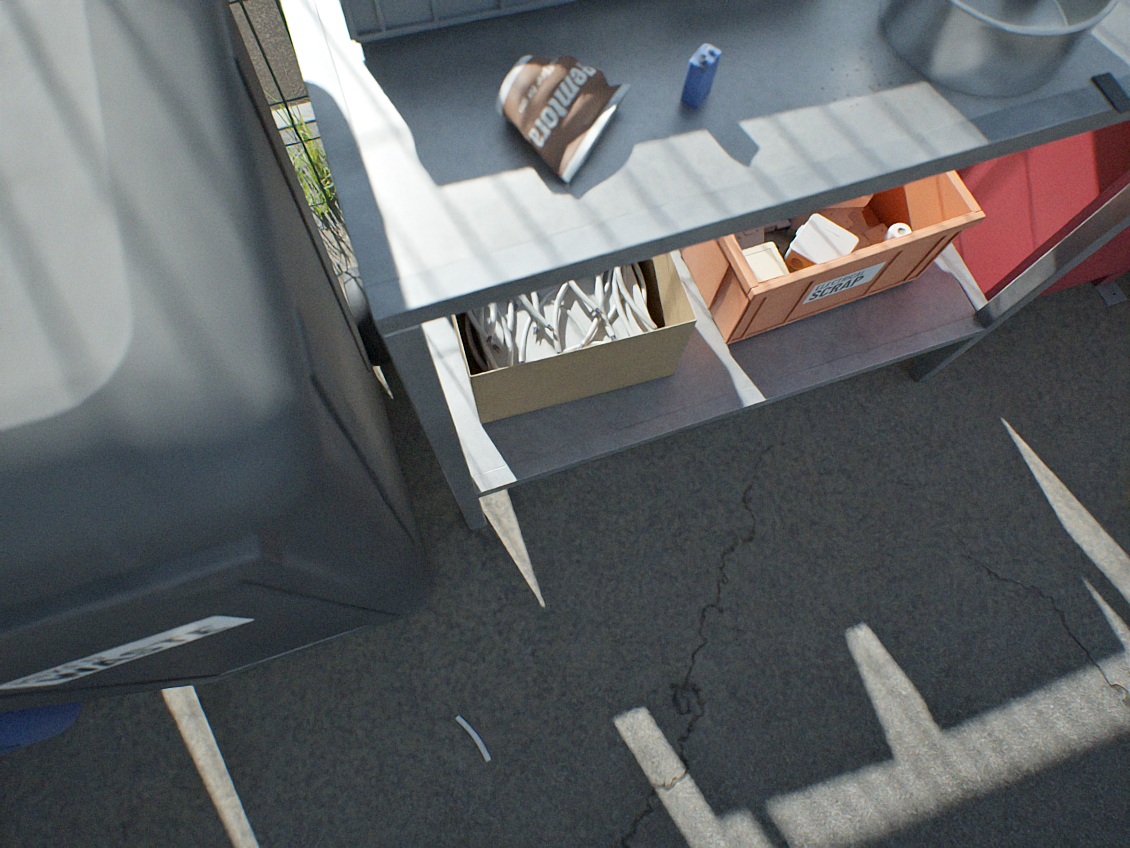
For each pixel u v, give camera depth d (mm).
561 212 604
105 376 329
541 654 1300
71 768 1221
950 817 1225
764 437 1451
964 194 1119
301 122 1590
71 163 369
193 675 1061
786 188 616
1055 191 1144
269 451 353
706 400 1207
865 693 1290
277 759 1232
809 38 676
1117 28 689
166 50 415
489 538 1369
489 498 1396
